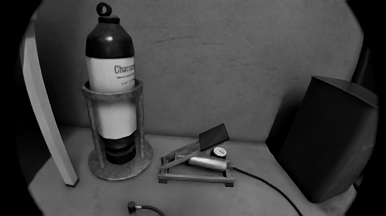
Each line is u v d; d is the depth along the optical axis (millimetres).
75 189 494
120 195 508
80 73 670
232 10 579
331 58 662
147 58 652
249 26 605
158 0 558
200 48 640
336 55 655
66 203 443
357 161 467
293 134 655
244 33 617
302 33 615
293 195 577
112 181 550
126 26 594
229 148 796
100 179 549
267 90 728
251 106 763
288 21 595
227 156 743
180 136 833
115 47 418
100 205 465
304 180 584
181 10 576
